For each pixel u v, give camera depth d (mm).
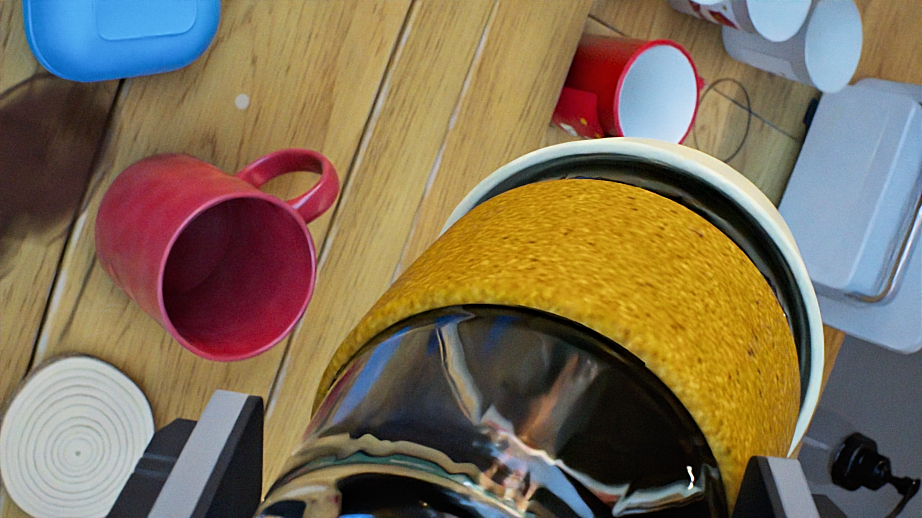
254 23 557
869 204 858
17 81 489
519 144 687
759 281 197
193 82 546
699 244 191
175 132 547
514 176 233
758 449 170
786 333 197
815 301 214
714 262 189
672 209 198
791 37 784
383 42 608
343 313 640
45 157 507
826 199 899
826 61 834
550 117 698
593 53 700
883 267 871
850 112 906
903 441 2007
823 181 908
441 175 657
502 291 166
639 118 747
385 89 618
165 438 146
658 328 164
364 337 178
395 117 626
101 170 528
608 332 161
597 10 764
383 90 618
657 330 163
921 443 1975
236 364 605
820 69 833
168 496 128
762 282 198
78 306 538
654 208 196
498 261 174
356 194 624
